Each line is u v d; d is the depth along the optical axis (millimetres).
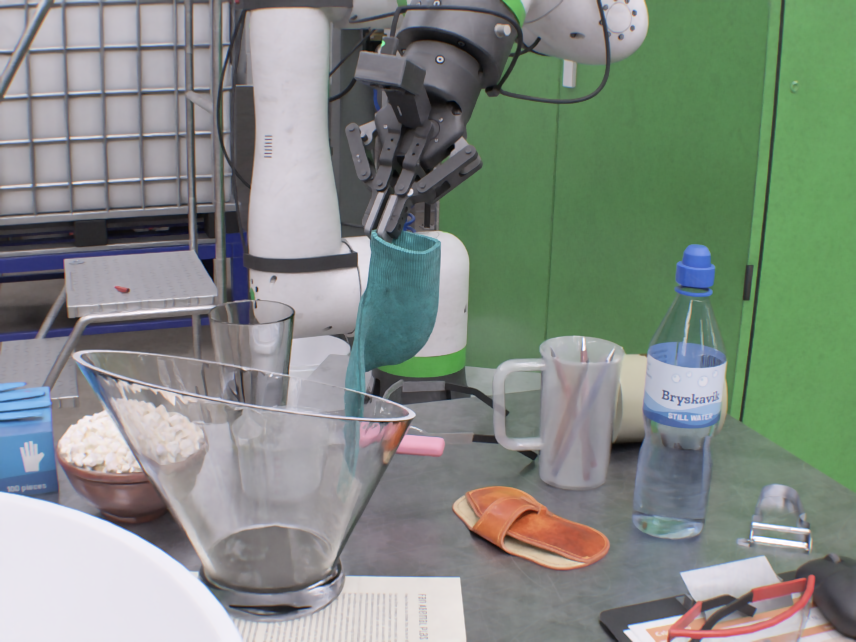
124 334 4407
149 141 3889
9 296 4934
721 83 1414
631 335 1710
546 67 1917
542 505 922
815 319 1468
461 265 1416
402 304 873
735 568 812
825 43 1339
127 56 3767
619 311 1741
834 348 1499
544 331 2021
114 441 889
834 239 1439
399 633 763
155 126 3881
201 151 3972
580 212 1843
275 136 1291
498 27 866
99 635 392
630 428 1072
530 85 1988
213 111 2373
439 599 810
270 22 1255
